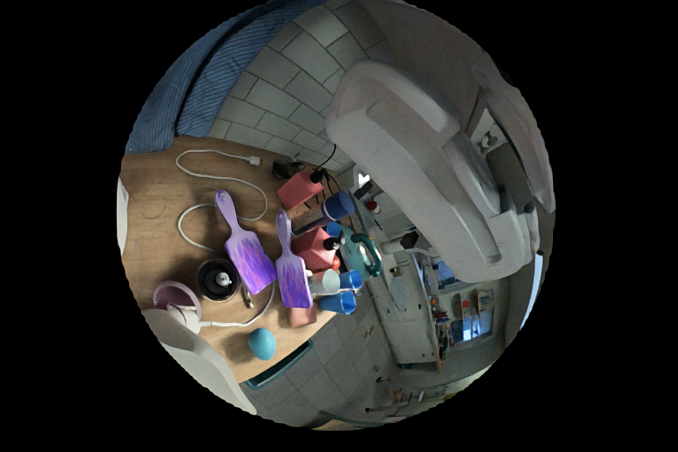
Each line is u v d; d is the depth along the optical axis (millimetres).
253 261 287
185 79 99
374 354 1645
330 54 246
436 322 1769
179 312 93
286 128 447
